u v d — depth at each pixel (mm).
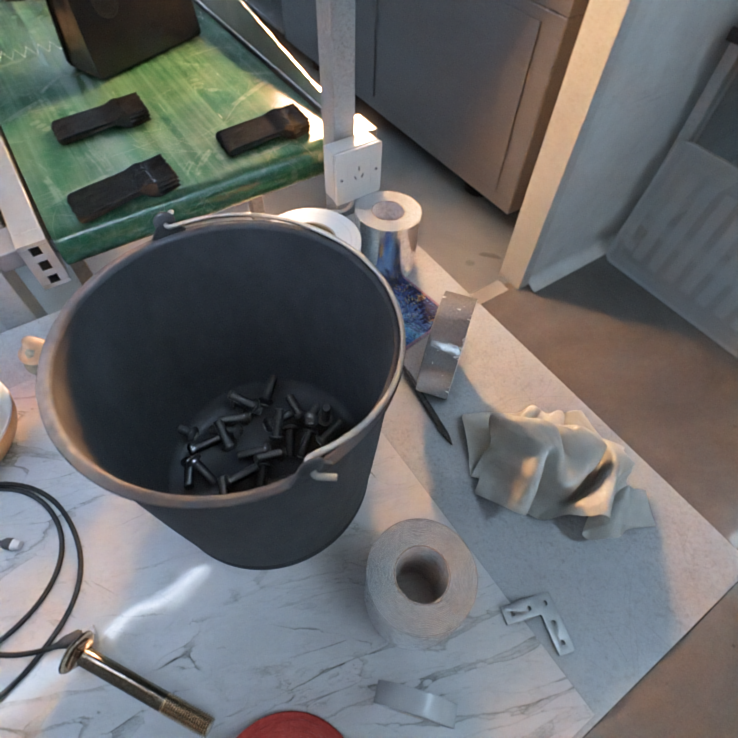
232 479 580
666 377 1652
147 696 465
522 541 581
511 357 736
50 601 530
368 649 512
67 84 951
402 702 425
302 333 595
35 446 633
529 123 1680
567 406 689
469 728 476
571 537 585
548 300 1841
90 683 489
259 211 1593
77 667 496
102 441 437
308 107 923
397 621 436
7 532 571
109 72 957
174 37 1033
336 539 571
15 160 871
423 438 655
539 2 1459
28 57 1010
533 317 1791
